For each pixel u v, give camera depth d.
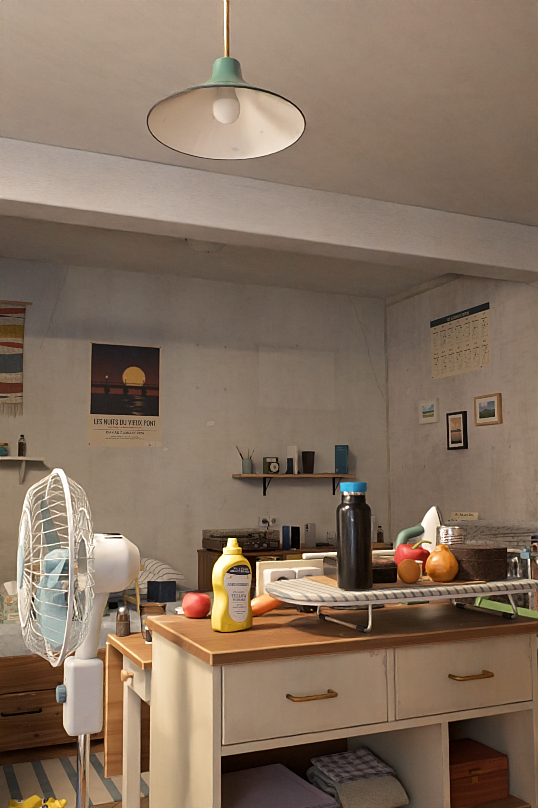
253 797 1.640
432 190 3.887
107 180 3.427
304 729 1.497
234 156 1.843
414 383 5.704
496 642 1.698
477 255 4.223
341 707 1.533
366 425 5.925
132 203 3.463
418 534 2.039
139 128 3.202
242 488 5.468
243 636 1.569
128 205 3.455
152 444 5.234
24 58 2.674
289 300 5.765
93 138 3.291
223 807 1.589
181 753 1.586
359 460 5.870
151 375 5.280
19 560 1.481
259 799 1.630
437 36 2.557
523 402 4.650
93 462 5.068
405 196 3.966
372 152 3.444
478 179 3.750
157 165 3.529
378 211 3.990
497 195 3.957
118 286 5.252
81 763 1.486
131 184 3.470
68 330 5.088
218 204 3.632
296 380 5.723
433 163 3.563
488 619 1.753
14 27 2.493
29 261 5.030
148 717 2.223
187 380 5.383
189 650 1.526
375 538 5.859
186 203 3.567
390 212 4.020
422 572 1.815
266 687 1.475
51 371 5.018
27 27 2.494
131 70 2.757
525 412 4.631
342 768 1.733
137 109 3.042
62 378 5.042
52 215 3.446
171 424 5.306
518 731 1.764
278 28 2.509
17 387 4.906
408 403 5.765
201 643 1.499
